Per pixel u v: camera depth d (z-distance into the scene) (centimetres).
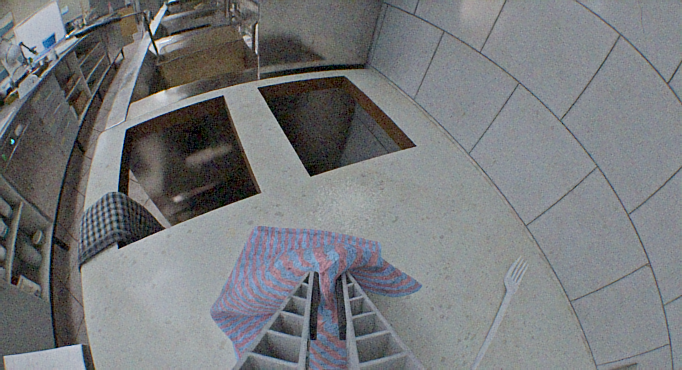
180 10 121.2
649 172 13.3
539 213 35.8
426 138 47.8
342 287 8.5
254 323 22.6
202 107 44.1
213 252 27.4
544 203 34.2
